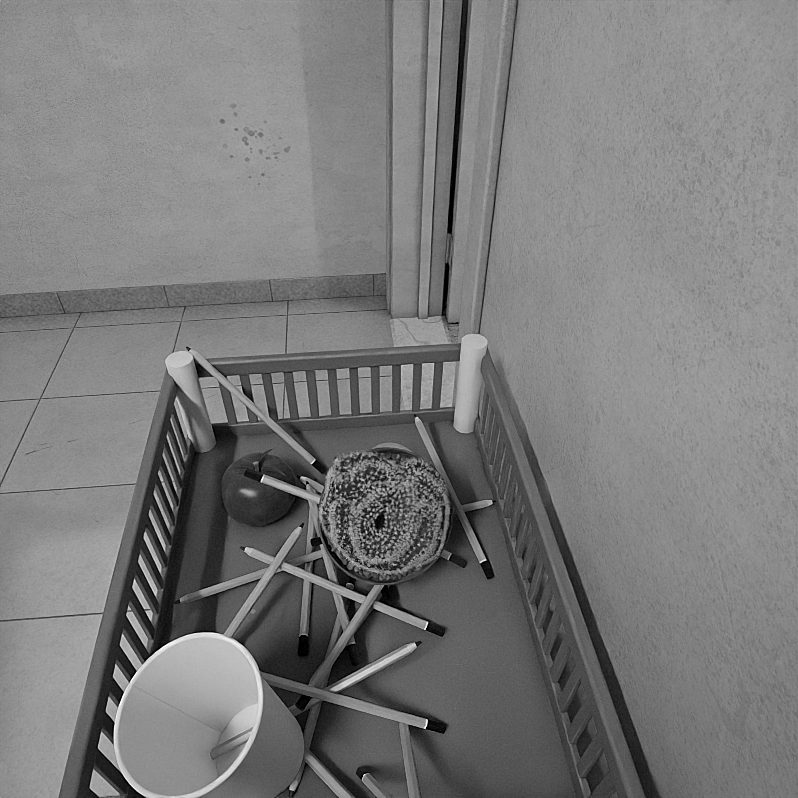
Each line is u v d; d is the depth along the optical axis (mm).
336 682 416
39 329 1871
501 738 421
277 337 1849
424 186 1630
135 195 1717
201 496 577
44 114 1546
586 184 405
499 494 558
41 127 1566
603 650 428
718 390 276
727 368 269
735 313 260
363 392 1668
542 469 540
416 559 451
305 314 1940
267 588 506
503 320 636
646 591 358
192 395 569
